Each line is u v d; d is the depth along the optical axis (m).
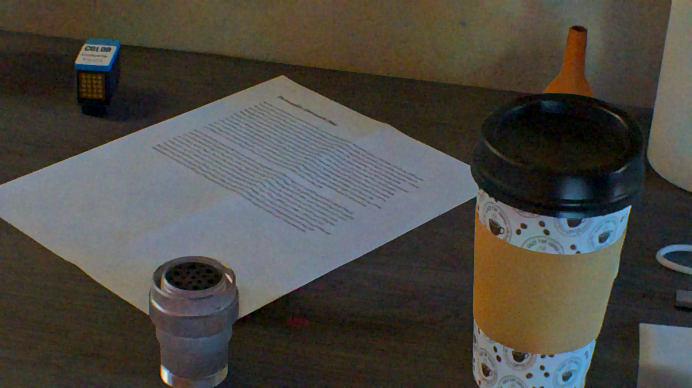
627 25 1.109
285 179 1.005
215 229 0.947
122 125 1.064
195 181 0.999
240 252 0.925
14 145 1.031
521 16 1.120
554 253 0.745
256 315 0.869
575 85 1.049
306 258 0.923
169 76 1.136
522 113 0.780
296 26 1.156
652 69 1.122
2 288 0.880
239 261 0.916
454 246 0.945
